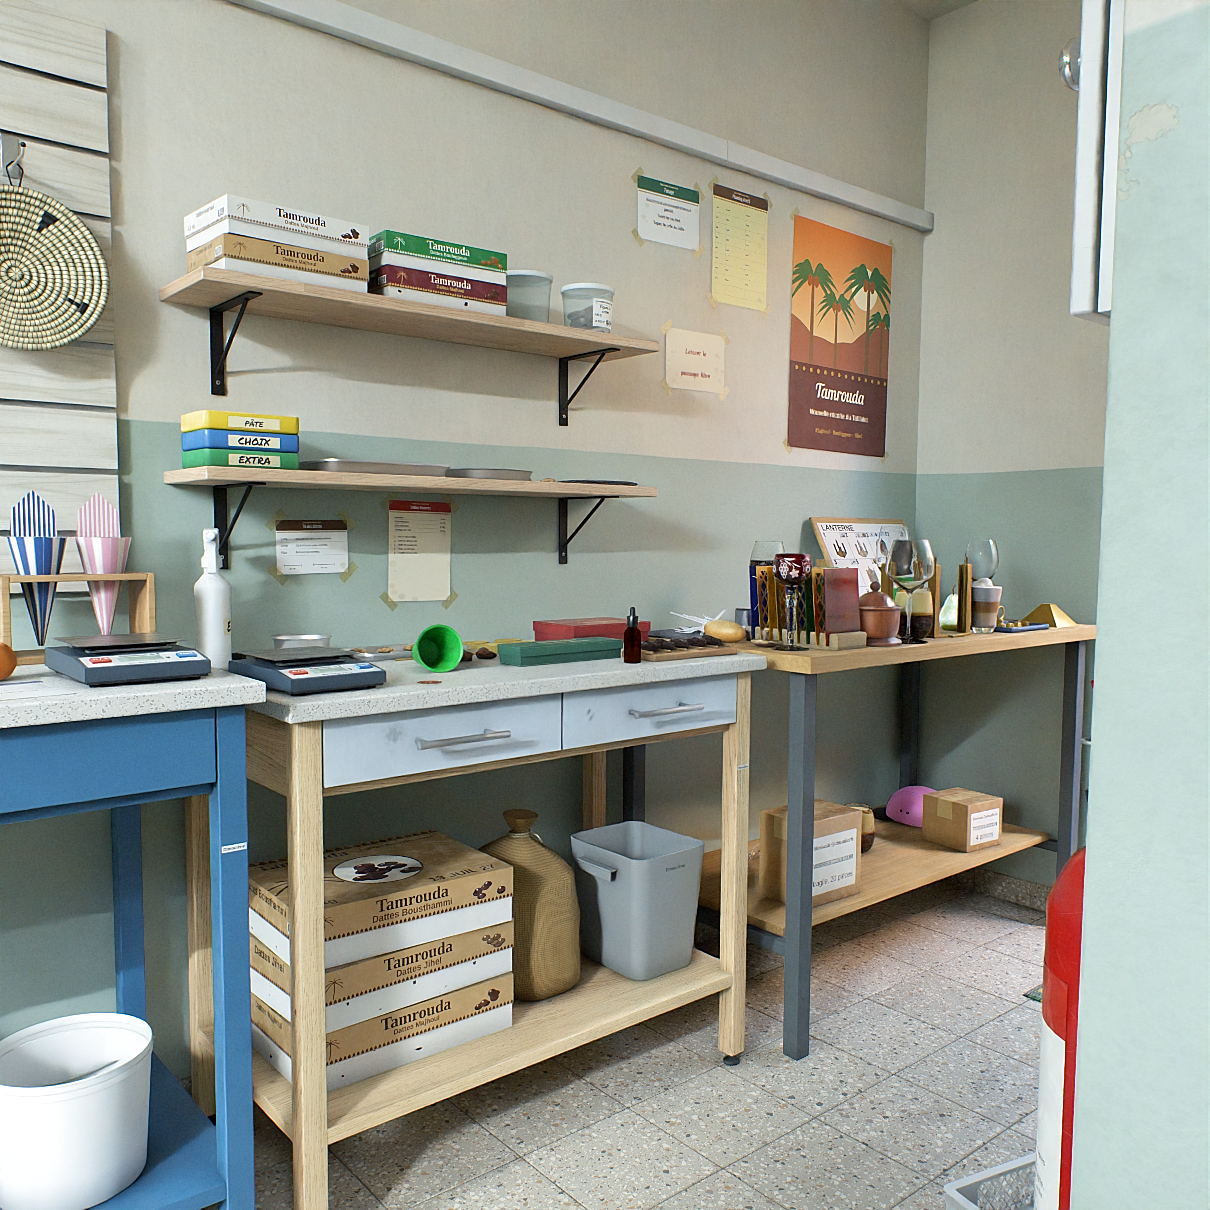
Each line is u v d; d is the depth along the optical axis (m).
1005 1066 2.193
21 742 1.260
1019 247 3.070
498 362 2.319
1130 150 0.409
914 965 2.707
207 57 1.881
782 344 2.917
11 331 1.648
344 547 2.108
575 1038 1.899
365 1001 1.727
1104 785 0.427
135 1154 1.456
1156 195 0.403
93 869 1.844
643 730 1.956
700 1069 2.172
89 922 1.845
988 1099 2.064
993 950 2.809
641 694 1.947
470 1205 1.728
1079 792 2.956
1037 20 2.999
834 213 3.024
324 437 2.069
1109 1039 0.430
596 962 2.219
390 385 2.154
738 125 2.752
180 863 1.940
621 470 2.567
